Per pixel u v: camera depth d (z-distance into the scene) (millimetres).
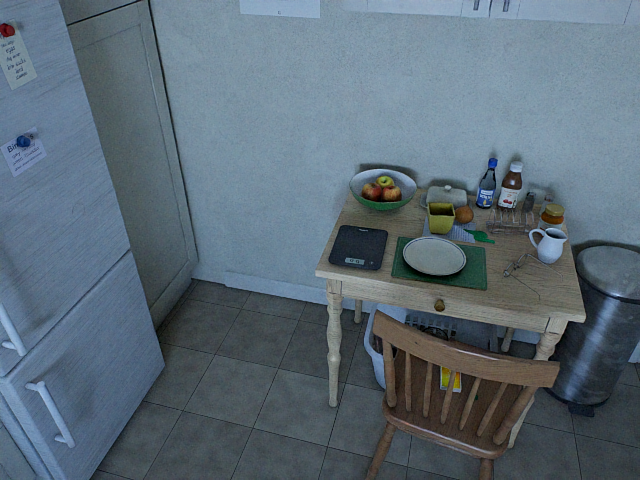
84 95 1430
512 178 1756
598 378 1904
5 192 1220
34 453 1547
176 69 1992
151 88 1944
